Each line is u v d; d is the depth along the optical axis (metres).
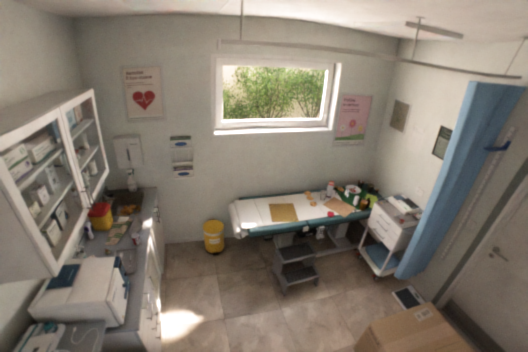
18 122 0.907
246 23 2.233
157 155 2.621
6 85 1.139
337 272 2.903
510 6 0.806
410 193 2.759
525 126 1.560
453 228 2.173
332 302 2.518
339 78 2.725
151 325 1.709
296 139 2.957
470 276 2.087
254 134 2.792
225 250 3.172
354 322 2.287
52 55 1.549
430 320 1.776
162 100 2.371
